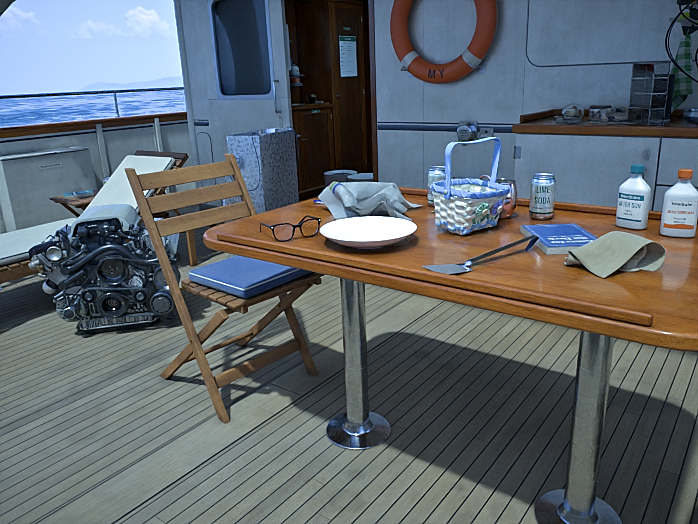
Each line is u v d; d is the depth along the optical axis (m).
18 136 4.644
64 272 2.595
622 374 2.180
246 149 3.440
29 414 2.077
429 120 3.533
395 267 1.160
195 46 4.645
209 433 1.919
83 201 3.799
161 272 2.667
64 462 1.799
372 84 3.708
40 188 4.649
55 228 3.323
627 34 2.750
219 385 2.010
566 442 1.796
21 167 4.506
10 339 2.719
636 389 2.074
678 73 2.536
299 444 1.844
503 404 2.018
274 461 1.766
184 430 1.944
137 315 2.692
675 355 2.305
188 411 2.057
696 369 2.191
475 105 3.325
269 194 3.550
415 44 3.453
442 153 3.539
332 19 5.484
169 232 2.039
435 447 1.801
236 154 3.478
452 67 3.237
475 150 3.400
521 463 1.709
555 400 2.028
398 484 1.643
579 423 1.372
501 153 3.307
